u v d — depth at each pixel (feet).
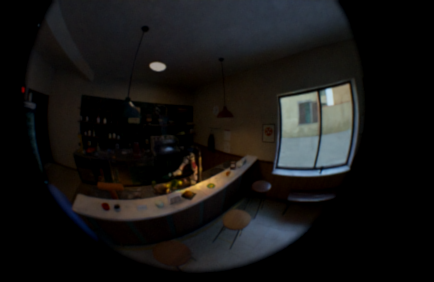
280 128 4.722
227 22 2.990
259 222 1.604
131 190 2.572
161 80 9.427
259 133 5.530
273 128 4.758
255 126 5.872
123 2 1.646
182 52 5.126
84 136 4.344
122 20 2.379
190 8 2.461
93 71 5.626
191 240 1.272
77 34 1.691
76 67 3.048
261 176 4.497
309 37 1.995
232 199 3.804
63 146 2.518
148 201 1.836
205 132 10.056
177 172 3.302
